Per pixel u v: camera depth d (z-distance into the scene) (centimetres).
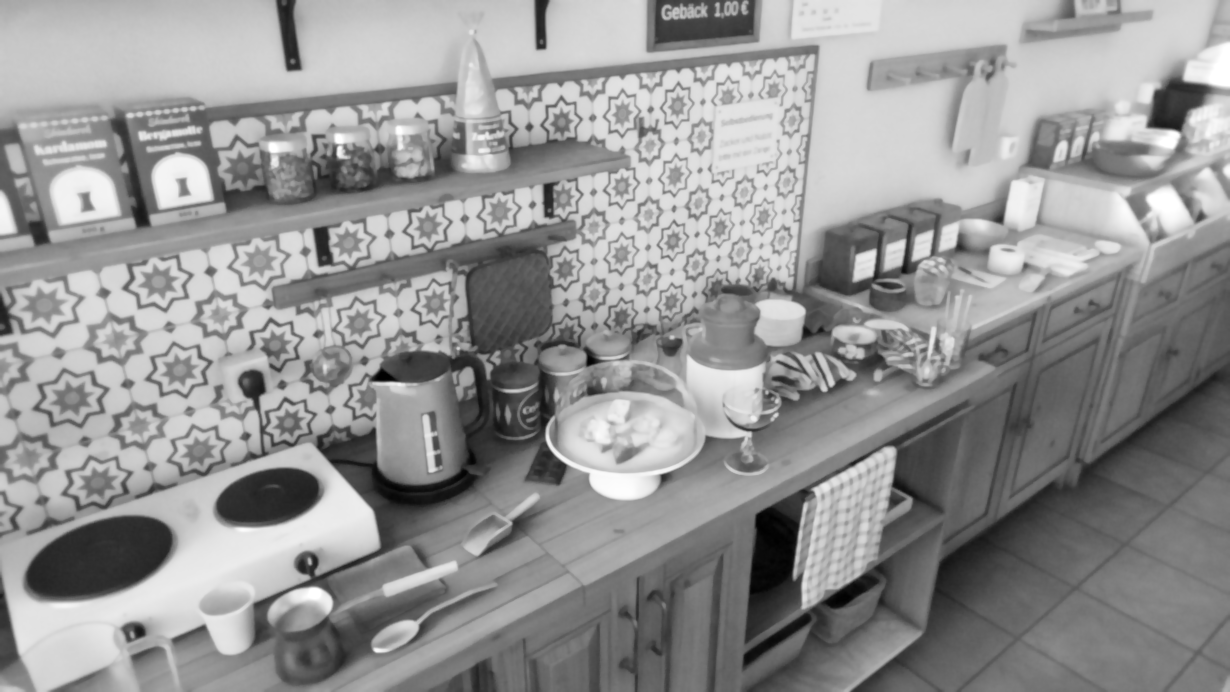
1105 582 261.6
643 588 140.3
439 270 160.9
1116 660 233.3
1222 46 321.1
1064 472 302.6
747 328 157.5
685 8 178.8
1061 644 238.5
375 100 143.5
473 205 162.6
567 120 169.5
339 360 148.5
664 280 201.5
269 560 122.0
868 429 167.4
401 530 138.5
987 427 243.8
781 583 185.6
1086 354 272.6
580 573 129.3
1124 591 258.0
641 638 144.6
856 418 171.3
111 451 136.5
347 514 129.9
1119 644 238.6
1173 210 288.3
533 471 152.6
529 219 171.6
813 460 157.5
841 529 166.4
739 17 189.0
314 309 149.9
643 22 174.2
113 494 138.9
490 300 166.0
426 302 163.3
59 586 113.9
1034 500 299.9
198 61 126.6
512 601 123.8
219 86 129.5
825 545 163.7
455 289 159.6
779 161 212.8
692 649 155.7
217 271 137.3
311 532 125.9
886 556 198.3
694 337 164.5
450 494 146.1
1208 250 304.9
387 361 143.9
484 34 153.4
